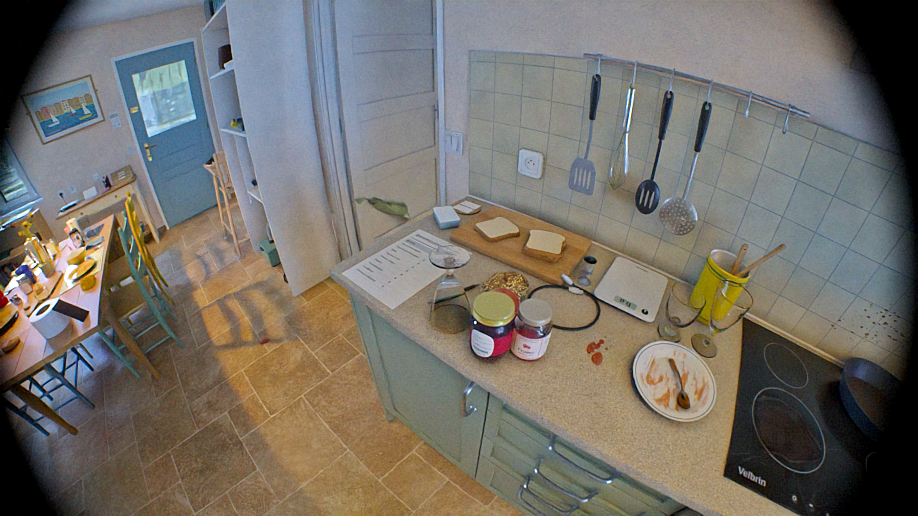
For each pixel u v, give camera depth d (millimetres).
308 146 1795
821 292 508
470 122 1075
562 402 551
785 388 481
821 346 538
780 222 544
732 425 452
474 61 937
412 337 716
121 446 1082
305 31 1431
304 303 2103
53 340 744
